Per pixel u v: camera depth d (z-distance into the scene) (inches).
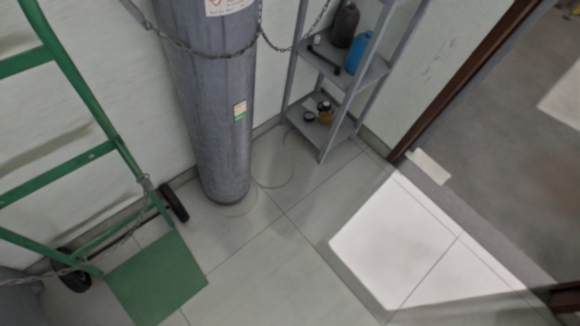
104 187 43.74
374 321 50.09
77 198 41.57
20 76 25.83
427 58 46.61
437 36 43.65
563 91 84.84
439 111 54.22
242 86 30.94
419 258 56.27
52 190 37.48
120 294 47.78
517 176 68.26
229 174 45.69
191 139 40.00
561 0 105.40
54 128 31.54
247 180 52.73
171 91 38.98
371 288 52.65
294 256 53.92
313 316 49.45
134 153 42.81
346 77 47.10
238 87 30.56
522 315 53.21
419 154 68.18
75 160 27.60
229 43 25.36
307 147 65.85
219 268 51.52
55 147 33.29
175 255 51.59
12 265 42.49
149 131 41.62
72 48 27.03
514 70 87.07
